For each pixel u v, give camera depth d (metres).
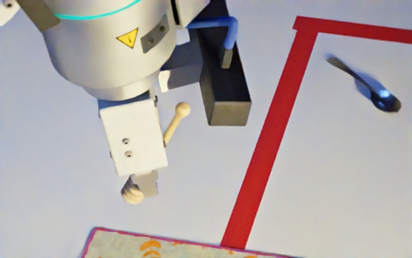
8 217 1.318
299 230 1.267
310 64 1.454
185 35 1.515
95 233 1.288
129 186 0.997
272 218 1.282
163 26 0.841
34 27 1.555
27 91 1.466
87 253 1.269
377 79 1.425
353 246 1.244
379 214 1.273
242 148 1.362
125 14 0.805
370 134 1.360
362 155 1.337
